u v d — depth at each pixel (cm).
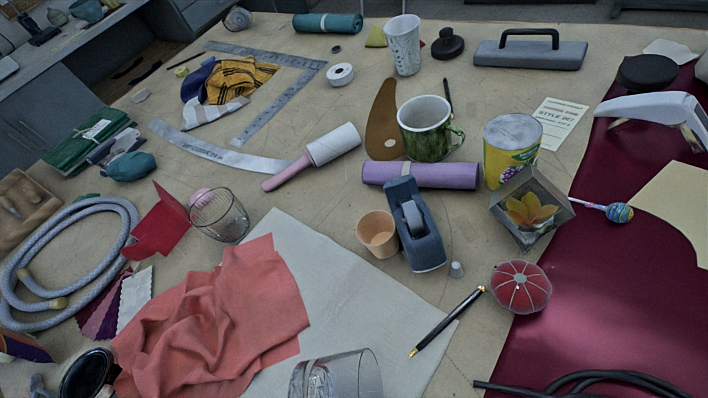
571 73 67.0
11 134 185.7
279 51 108.3
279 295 55.1
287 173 69.3
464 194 57.1
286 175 69.3
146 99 113.5
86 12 197.2
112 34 255.9
